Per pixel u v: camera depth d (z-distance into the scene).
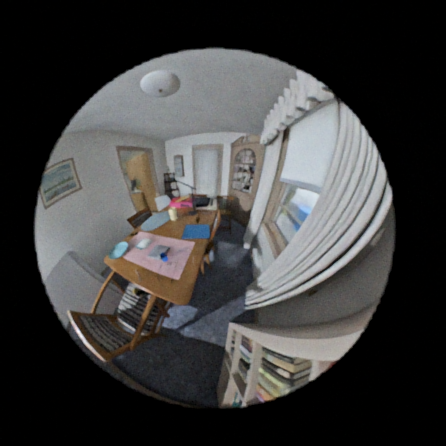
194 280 0.522
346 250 0.138
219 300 0.949
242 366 0.191
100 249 0.884
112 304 0.509
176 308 0.823
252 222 1.357
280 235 0.846
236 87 0.301
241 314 0.796
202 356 0.415
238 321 0.731
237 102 0.532
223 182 2.315
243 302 0.917
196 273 0.564
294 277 0.359
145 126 0.834
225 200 2.638
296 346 0.068
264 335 0.190
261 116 0.720
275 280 0.516
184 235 0.873
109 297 0.514
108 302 0.477
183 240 0.825
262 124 0.925
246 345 0.296
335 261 0.179
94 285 0.410
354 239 0.107
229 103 0.568
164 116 0.729
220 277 1.221
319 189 0.329
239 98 0.458
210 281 1.166
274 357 0.110
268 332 0.203
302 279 0.299
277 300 0.416
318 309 0.193
